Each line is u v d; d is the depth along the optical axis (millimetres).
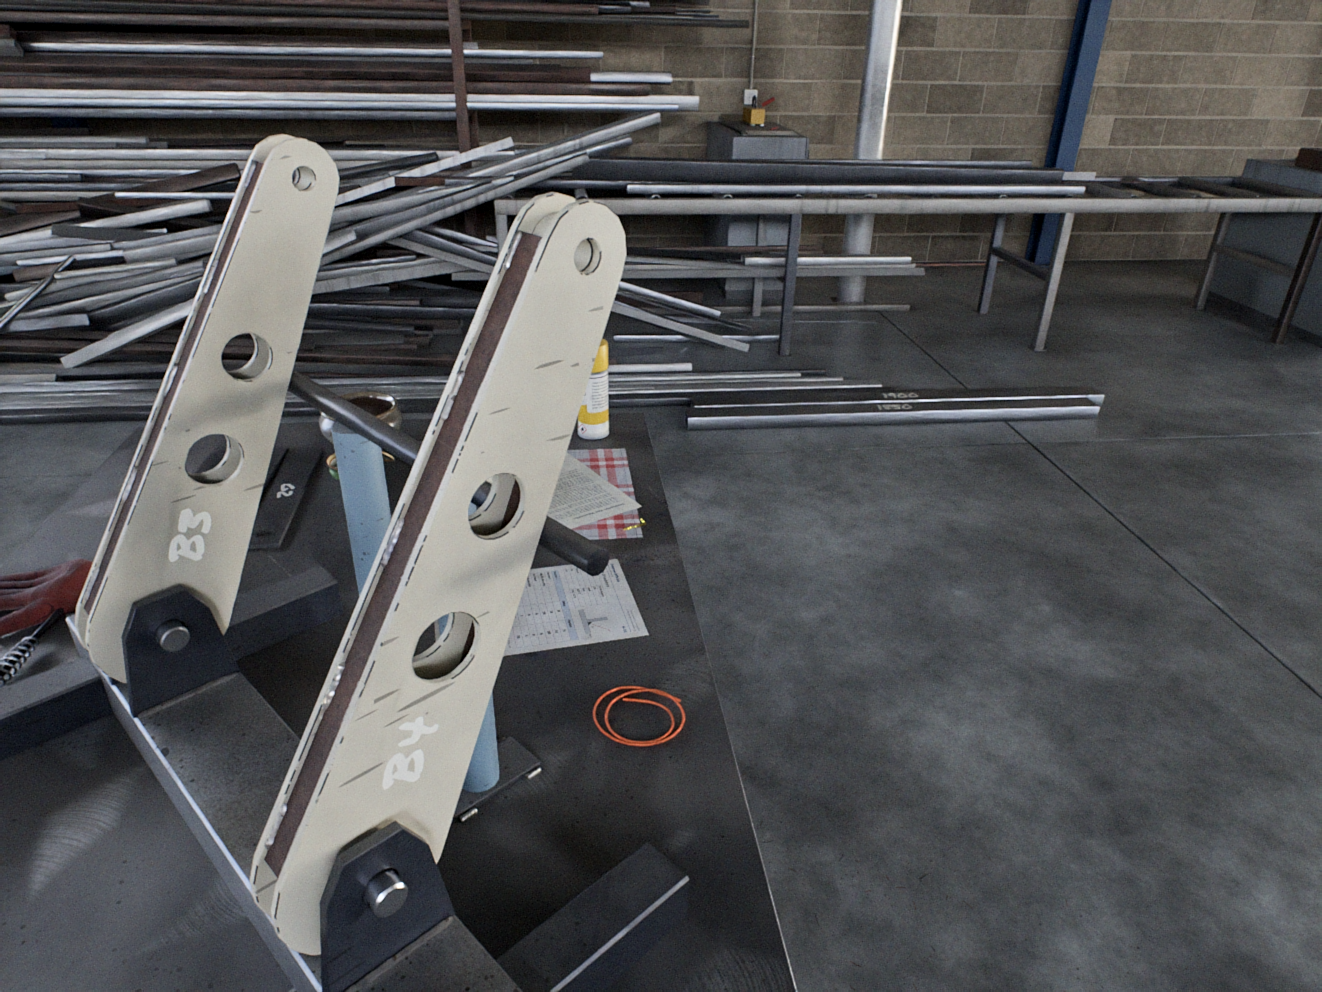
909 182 4498
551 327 662
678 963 841
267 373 993
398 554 668
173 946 846
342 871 676
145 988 810
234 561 1044
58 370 4070
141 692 998
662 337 4816
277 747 967
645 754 1079
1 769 1038
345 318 4666
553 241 635
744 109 5804
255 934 859
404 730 699
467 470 653
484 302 660
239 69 4709
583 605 1348
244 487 1021
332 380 4112
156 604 975
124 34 4760
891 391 4092
